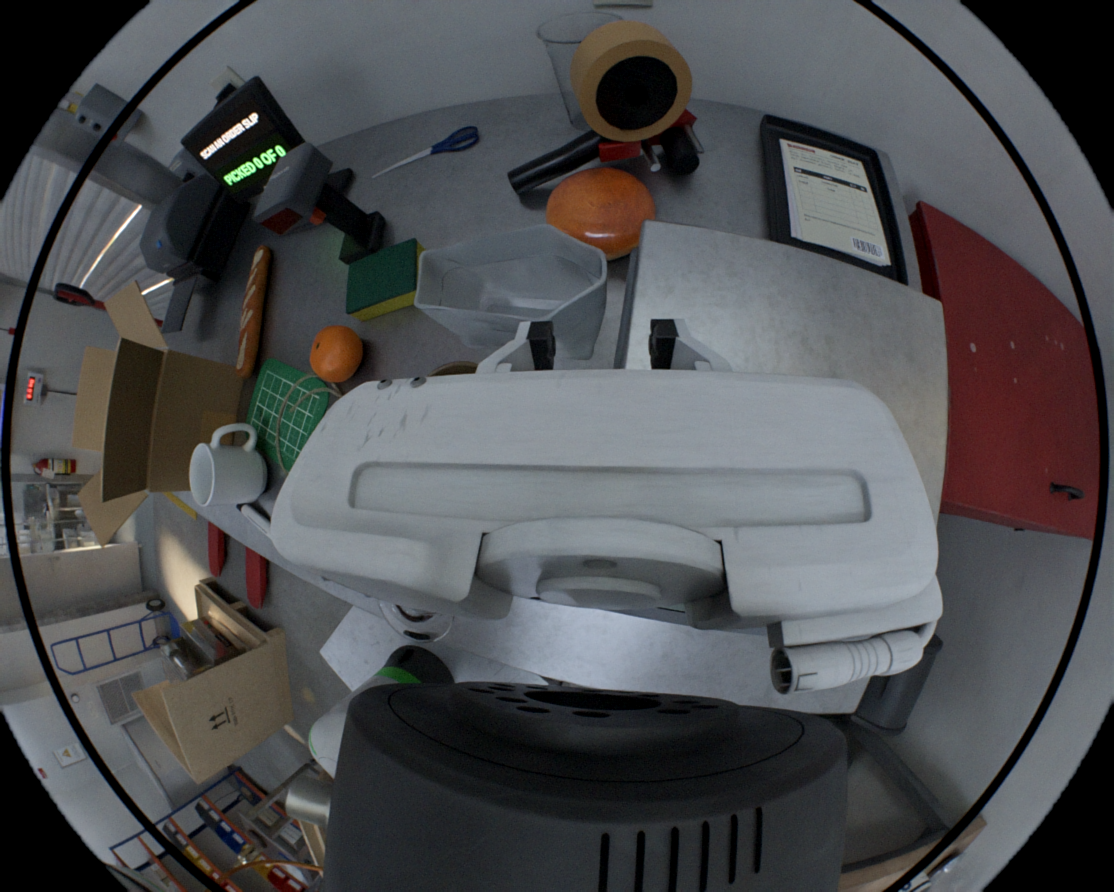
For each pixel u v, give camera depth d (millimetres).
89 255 471
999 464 224
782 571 56
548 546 54
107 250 491
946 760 356
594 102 197
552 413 89
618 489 76
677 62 156
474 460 83
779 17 138
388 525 70
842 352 159
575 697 74
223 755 908
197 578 1674
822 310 162
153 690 1008
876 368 154
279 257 393
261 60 195
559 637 294
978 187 177
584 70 170
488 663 510
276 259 394
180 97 180
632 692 81
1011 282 209
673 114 209
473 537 69
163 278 808
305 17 153
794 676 53
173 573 1773
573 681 290
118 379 187
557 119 315
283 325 378
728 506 70
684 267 179
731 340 173
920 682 512
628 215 246
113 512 233
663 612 241
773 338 168
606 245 259
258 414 376
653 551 52
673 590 72
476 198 328
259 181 289
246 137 216
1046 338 190
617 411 87
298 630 1440
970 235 227
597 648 287
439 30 223
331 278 364
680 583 65
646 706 65
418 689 65
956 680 463
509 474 82
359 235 337
